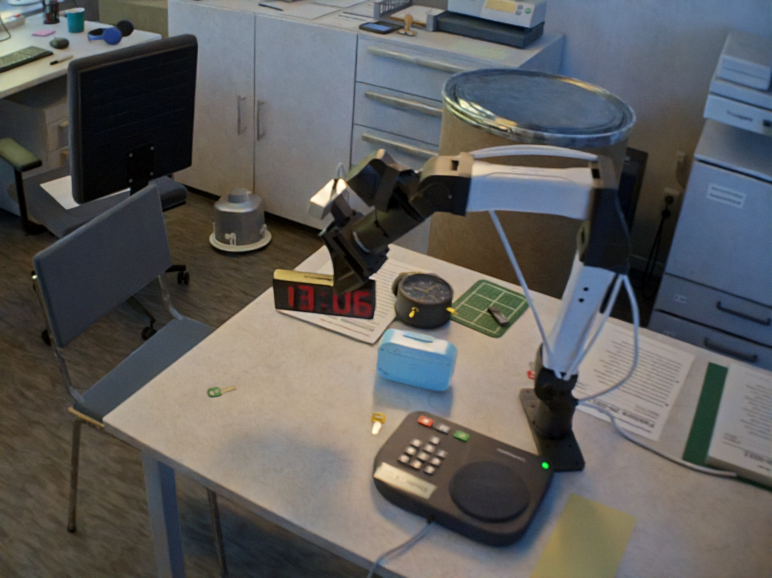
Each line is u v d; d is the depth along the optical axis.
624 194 2.702
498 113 2.127
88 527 1.981
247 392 1.366
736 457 1.182
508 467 1.160
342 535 1.095
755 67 2.096
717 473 1.174
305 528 1.107
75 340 2.686
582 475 1.194
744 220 2.205
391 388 1.383
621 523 1.101
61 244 1.634
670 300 2.451
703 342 2.435
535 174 1.075
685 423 1.293
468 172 1.085
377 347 1.485
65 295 1.658
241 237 3.189
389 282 1.669
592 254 1.068
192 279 3.045
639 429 1.281
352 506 1.144
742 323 2.329
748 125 2.142
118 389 1.781
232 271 3.103
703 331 2.421
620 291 3.035
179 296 2.943
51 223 2.454
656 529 1.087
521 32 2.741
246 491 1.166
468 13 2.861
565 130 2.051
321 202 1.178
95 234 1.719
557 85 2.375
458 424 1.255
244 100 3.223
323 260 1.752
